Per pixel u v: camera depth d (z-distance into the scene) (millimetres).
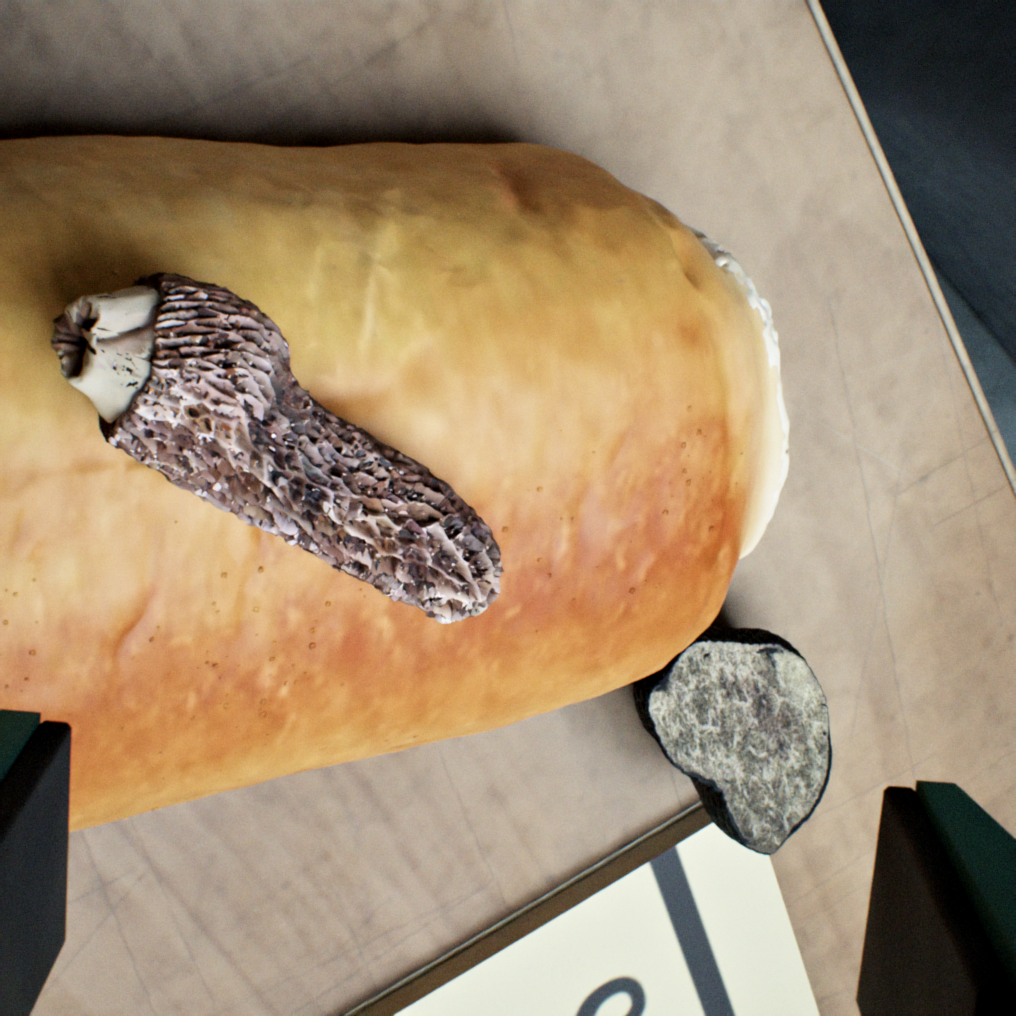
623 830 371
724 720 341
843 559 370
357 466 245
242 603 257
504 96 310
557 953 367
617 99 318
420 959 362
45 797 135
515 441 265
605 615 282
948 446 370
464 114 309
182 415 229
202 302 231
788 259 342
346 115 301
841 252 346
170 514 248
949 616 385
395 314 257
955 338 363
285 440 237
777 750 347
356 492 243
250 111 295
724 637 344
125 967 338
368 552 248
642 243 275
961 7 1162
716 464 280
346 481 243
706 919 378
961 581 383
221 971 346
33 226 245
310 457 240
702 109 325
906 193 1292
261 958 348
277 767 276
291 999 354
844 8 1224
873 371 357
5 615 243
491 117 311
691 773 338
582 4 310
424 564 250
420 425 259
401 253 261
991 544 383
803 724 350
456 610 256
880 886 142
